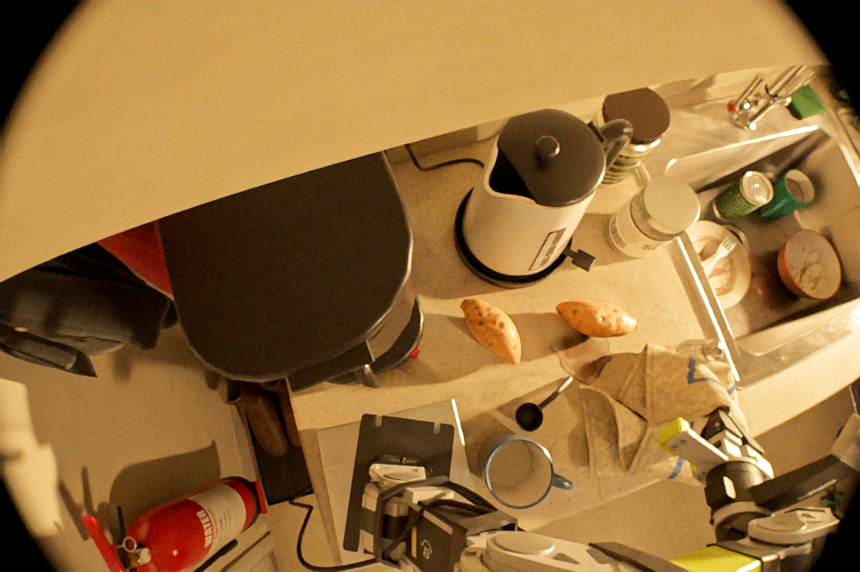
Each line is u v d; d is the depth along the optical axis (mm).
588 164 406
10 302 401
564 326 593
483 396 570
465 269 612
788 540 225
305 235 281
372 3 63
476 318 552
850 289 726
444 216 631
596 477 546
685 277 611
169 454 973
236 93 71
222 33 59
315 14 61
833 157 698
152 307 625
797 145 744
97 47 52
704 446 367
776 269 797
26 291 418
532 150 407
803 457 1401
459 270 611
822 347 583
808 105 683
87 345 537
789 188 795
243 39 61
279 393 1339
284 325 267
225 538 845
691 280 606
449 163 644
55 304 457
